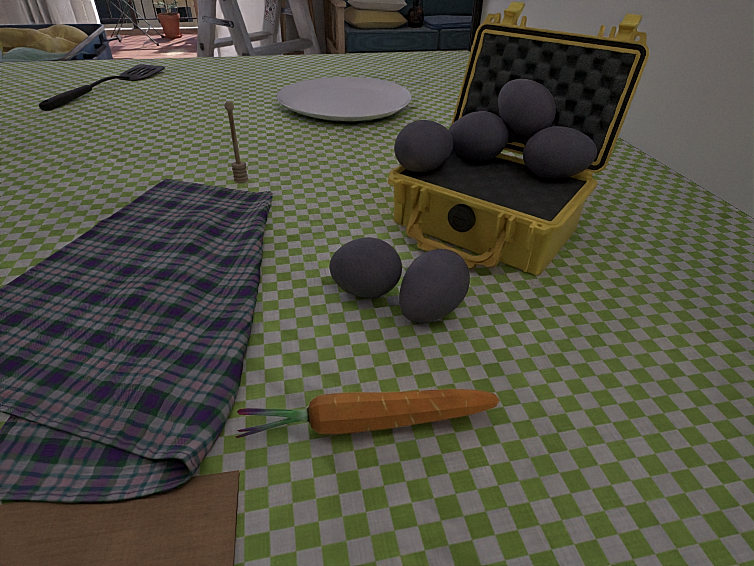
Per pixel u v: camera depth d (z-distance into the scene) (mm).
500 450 345
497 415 370
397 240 568
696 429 363
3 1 3189
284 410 345
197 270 499
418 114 938
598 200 661
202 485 315
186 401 362
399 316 459
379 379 396
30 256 526
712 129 673
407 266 526
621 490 323
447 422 363
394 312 464
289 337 433
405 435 354
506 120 561
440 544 292
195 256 517
